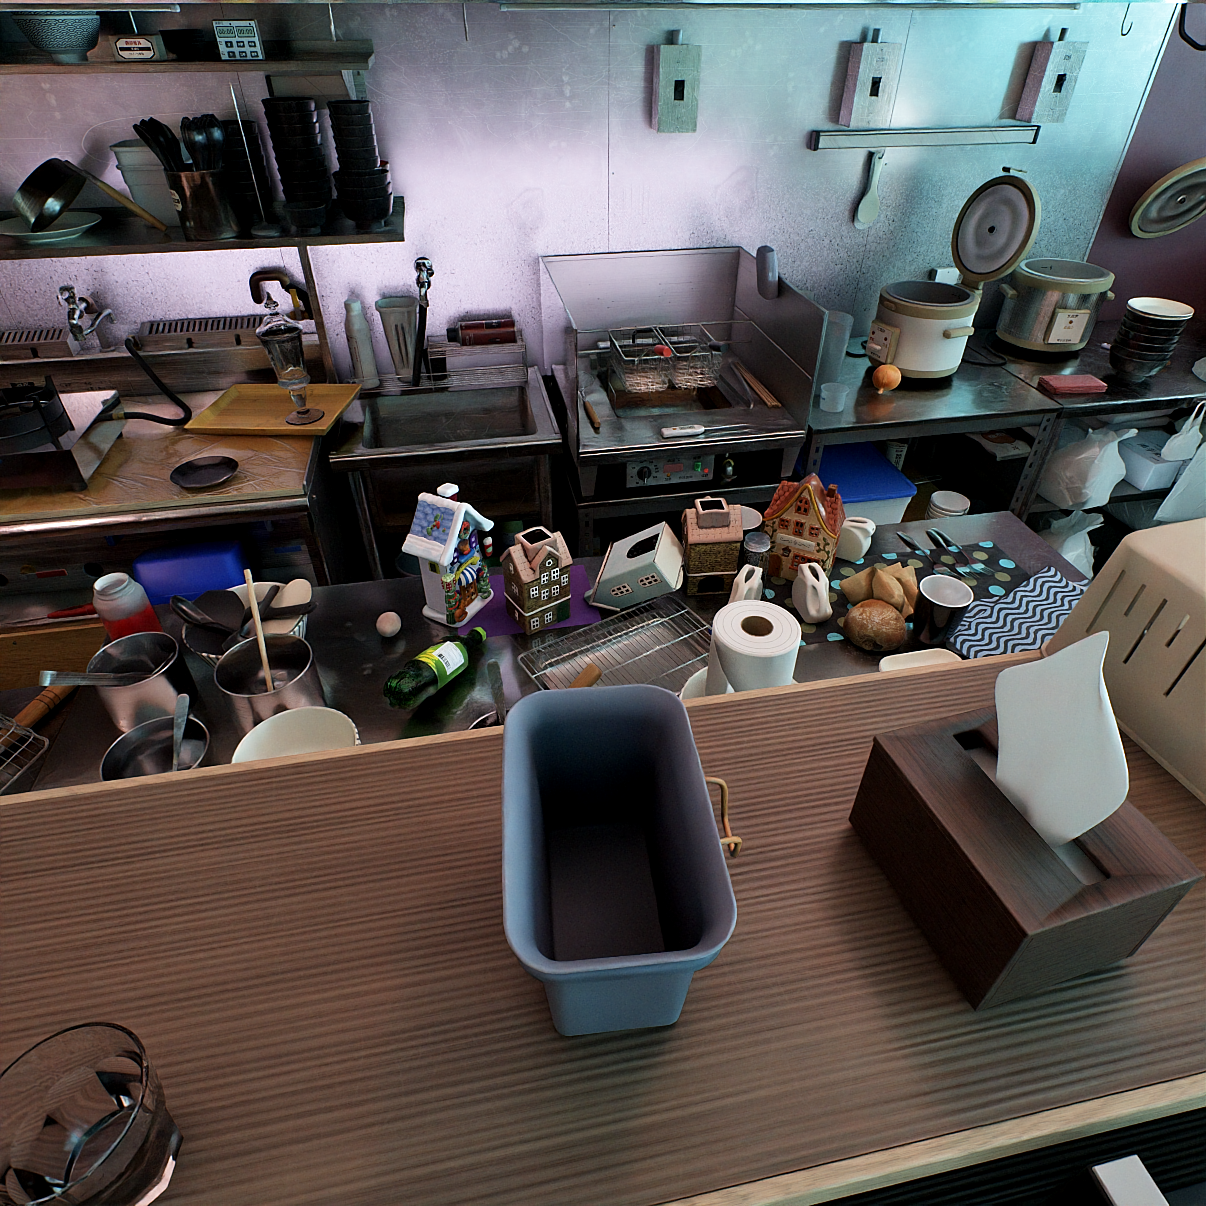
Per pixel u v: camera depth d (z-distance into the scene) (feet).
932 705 2.459
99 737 3.732
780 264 7.543
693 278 7.440
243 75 5.864
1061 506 7.507
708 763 2.272
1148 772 2.245
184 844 2.054
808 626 4.390
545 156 6.584
